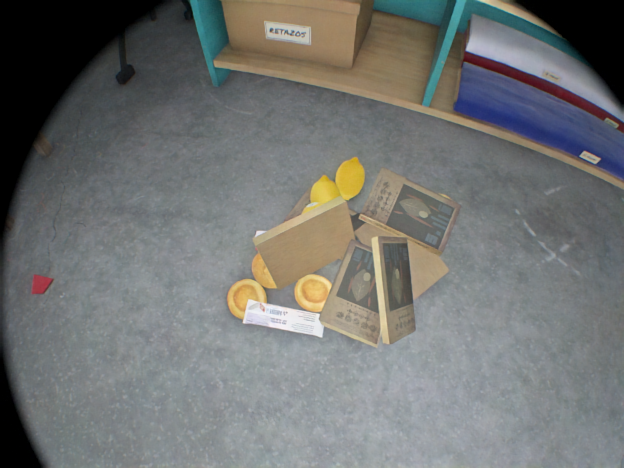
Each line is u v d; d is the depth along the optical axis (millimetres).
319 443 506
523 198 712
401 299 524
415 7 799
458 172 723
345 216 538
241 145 710
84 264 585
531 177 738
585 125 651
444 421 529
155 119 730
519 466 508
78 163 673
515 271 641
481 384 555
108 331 543
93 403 498
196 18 594
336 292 509
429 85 632
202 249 612
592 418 542
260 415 515
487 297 615
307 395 531
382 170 572
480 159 744
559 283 639
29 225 608
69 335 534
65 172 662
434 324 589
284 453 497
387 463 501
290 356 552
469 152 749
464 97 644
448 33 517
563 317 612
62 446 465
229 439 498
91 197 640
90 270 581
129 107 744
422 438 518
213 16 631
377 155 723
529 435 527
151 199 646
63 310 549
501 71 712
